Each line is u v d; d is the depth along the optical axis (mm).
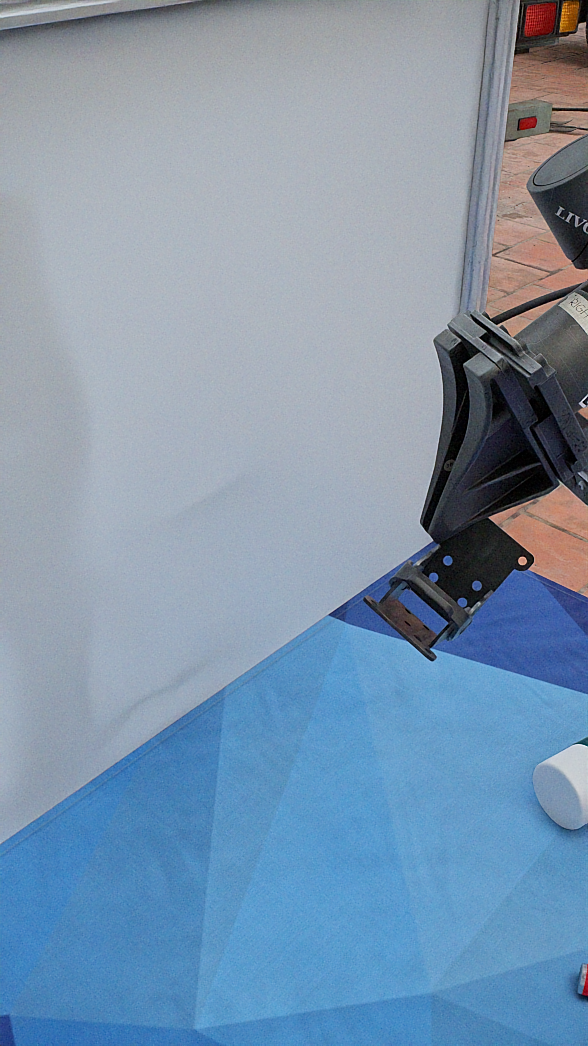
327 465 1043
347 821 918
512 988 789
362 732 1006
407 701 1042
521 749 989
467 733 1006
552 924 834
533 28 3391
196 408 870
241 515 970
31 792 900
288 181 849
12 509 766
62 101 669
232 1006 776
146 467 853
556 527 2565
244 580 1013
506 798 940
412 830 910
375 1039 755
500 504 638
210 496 927
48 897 852
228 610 1012
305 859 884
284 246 875
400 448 1133
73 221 710
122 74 695
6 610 799
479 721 1019
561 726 1014
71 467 793
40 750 888
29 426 748
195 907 845
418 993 785
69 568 832
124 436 822
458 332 599
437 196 1008
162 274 787
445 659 1093
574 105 6225
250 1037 756
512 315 676
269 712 1028
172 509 896
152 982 791
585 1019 769
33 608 819
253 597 1035
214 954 811
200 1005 776
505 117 1006
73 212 707
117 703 941
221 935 824
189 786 950
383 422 1089
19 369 723
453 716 1025
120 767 968
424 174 980
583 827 914
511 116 3558
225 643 1029
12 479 755
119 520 853
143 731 985
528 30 3385
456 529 644
